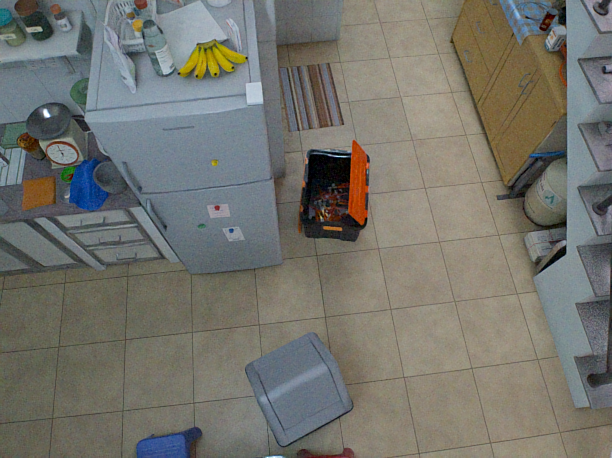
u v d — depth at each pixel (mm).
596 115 2166
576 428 2461
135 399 2545
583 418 2482
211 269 2710
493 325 2706
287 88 3469
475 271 2850
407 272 2851
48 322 2731
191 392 2560
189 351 2656
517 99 2766
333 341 2675
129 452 2430
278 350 2003
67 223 2264
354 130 3308
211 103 1456
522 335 2679
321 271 2858
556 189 2622
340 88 3473
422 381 2576
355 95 3444
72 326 2720
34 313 2754
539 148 2646
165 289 2815
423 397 2540
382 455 2418
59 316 2746
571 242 2404
